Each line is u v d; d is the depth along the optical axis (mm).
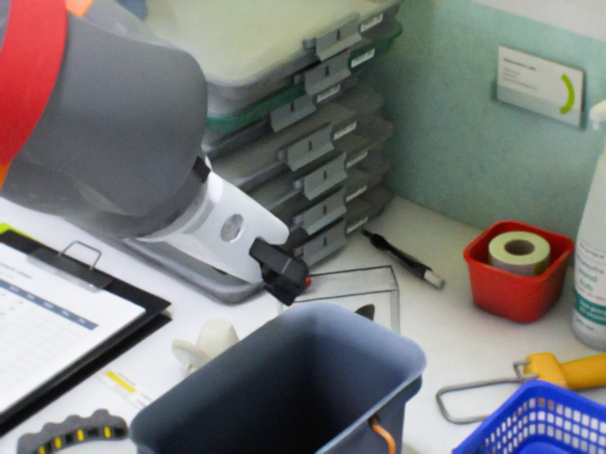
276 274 1070
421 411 1277
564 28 1328
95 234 1538
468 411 1274
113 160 804
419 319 1387
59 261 1447
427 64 1461
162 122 821
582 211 1406
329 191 1502
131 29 847
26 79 746
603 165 1261
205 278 1422
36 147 771
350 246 1496
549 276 1351
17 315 1386
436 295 1418
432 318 1388
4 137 754
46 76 752
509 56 1379
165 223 954
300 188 1401
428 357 1339
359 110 1479
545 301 1368
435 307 1402
